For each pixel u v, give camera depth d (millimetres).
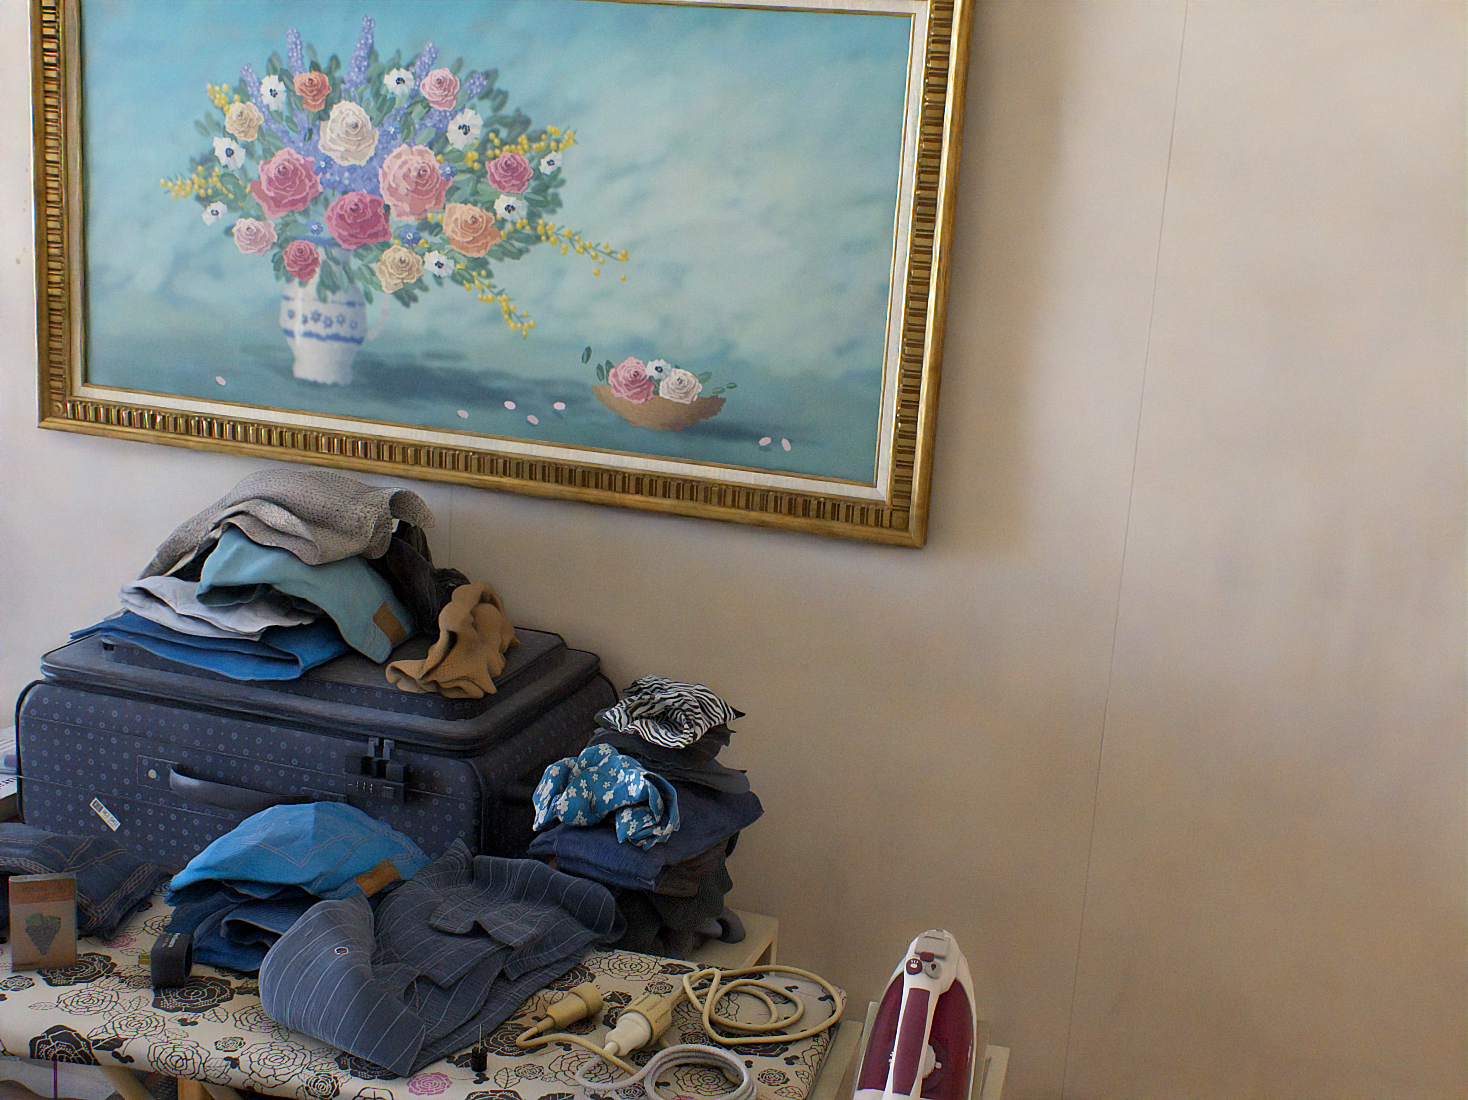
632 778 2274
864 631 2660
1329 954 2539
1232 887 2563
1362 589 2431
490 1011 2050
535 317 2702
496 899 2270
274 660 2501
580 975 2160
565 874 2260
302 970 1971
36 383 2971
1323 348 2388
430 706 2422
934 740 2659
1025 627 2584
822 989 2165
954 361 2542
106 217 2898
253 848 2160
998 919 2681
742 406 2629
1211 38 2357
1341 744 2479
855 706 2687
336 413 2838
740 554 2697
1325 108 2331
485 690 2418
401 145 2716
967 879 2684
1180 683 2531
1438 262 2325
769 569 2687
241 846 2164
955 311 2529
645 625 2767
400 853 2256
